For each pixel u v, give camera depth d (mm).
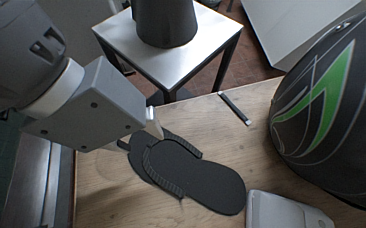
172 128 372
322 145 205
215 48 562
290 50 1328
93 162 340
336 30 234
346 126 181
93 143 201
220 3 2194
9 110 1046
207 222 288
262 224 250
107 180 323
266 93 411
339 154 192
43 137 178
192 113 389
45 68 118
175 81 499
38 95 131
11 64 103
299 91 234
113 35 604
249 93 412
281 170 325
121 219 292
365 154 175
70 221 1079
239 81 1585
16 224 934
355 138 177
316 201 301
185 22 526
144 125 187
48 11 996
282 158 325
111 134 191
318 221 257
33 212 1038
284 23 1409
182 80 515
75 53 1268
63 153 1289
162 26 517
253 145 350
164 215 294
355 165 184
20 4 108
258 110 389
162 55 552
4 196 905
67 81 140
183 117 384
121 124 178
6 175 936
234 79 1598
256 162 333
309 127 216
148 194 310
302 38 1262
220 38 585
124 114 166
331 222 262
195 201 303
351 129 178
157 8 475
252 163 332
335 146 193
